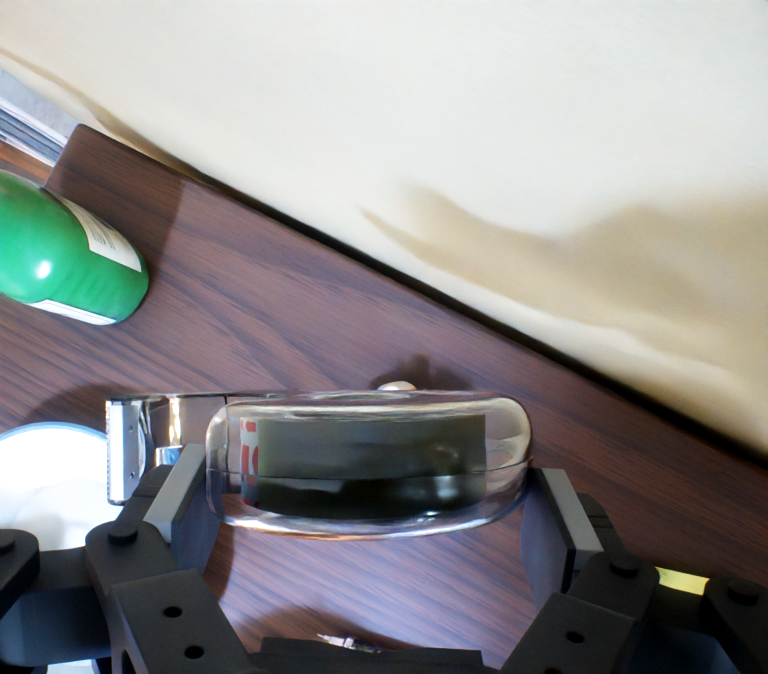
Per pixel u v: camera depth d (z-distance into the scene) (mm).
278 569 389
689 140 102
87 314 393
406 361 390
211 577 396
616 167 125
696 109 94
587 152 125
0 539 123
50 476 413
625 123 108
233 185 425
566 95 109
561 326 308
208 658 95
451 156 166
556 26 92
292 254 411
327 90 166
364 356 395
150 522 137
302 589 385
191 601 106
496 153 149
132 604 104
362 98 159
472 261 273
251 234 418
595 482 363
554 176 144
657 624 126
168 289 424
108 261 383
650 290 186
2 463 405
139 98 304
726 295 158
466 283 330
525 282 259
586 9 85
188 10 161
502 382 379
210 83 216
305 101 183
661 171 117
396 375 390
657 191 125
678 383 293
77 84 356
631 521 357
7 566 119
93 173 444
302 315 405
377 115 165
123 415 183
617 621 109
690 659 126
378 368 393
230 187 442
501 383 379
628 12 82
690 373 261
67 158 450
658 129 104
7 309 444
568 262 202
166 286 424
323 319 402
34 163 1409
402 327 393
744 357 200
